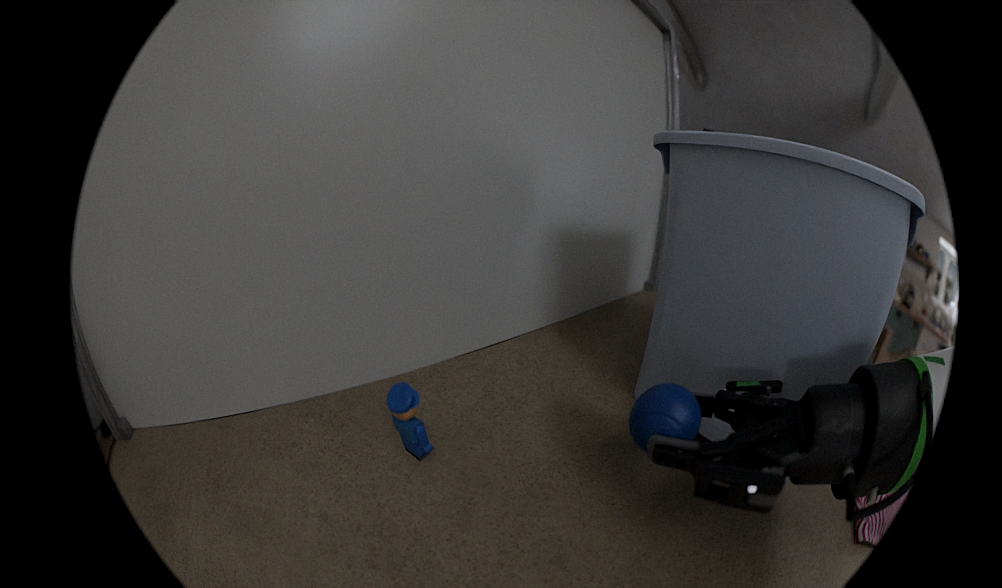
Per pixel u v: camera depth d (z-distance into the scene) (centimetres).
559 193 44.2
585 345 46.8
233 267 18.6
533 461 24.5
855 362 9.0
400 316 33.9
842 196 9.1
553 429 28.9
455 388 34.8
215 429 16.8
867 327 8.0
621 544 15.0
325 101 19.6
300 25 12.9
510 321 46.6
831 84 55.3
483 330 43.5
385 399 31.0
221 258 17.3
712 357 23.0
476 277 39.5
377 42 19.6
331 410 27.2
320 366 28.3
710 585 8.3
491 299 42.5
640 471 22.4
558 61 34.6
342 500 16.7
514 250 42.2
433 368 38.4
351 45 18.1
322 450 21.4
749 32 81.6
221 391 19.0
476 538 16.1
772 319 17.0
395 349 34.8
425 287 34.9
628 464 23.5
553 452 25.7
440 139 29.4
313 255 24.7
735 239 19.4
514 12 26.8
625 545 14.8
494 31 26.8
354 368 31.5
